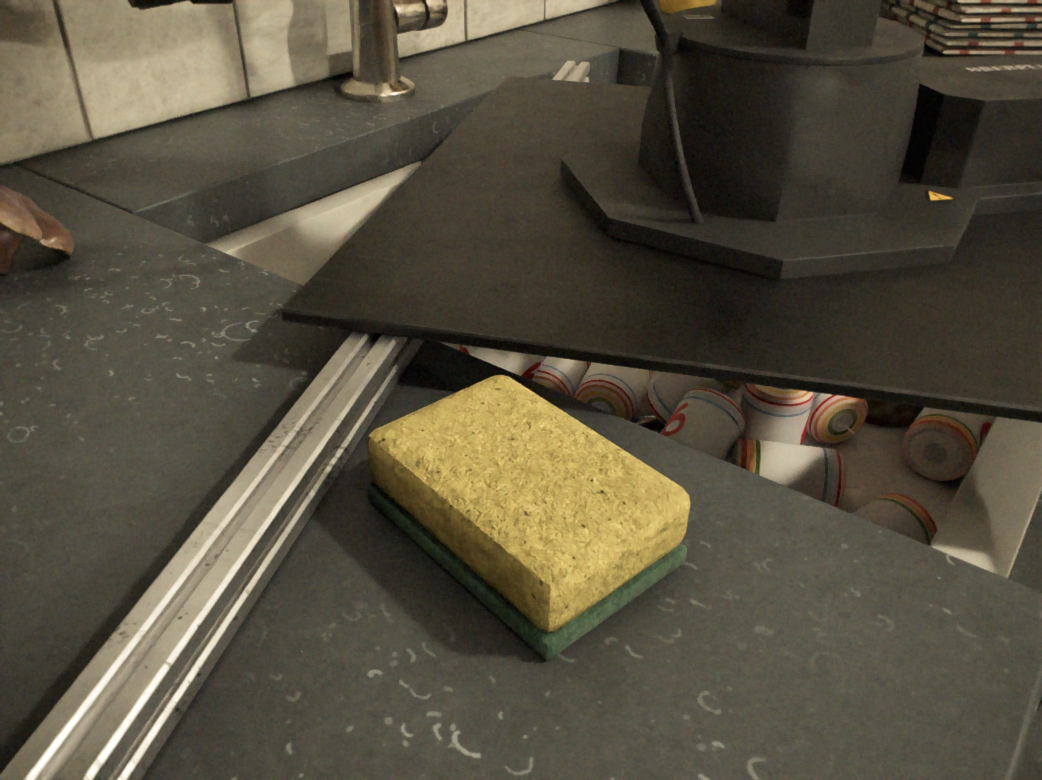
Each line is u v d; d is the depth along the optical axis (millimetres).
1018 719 230
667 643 249
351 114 663
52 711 203
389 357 341
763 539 285
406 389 354
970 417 655
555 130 552
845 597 264
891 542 285
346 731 223
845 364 325
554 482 260
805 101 385
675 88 418
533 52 838
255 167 564
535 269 387
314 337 387
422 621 254
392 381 349
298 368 366
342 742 221
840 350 333
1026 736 227
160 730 215
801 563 276
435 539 271
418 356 375
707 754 220
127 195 521
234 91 673
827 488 599
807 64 379
